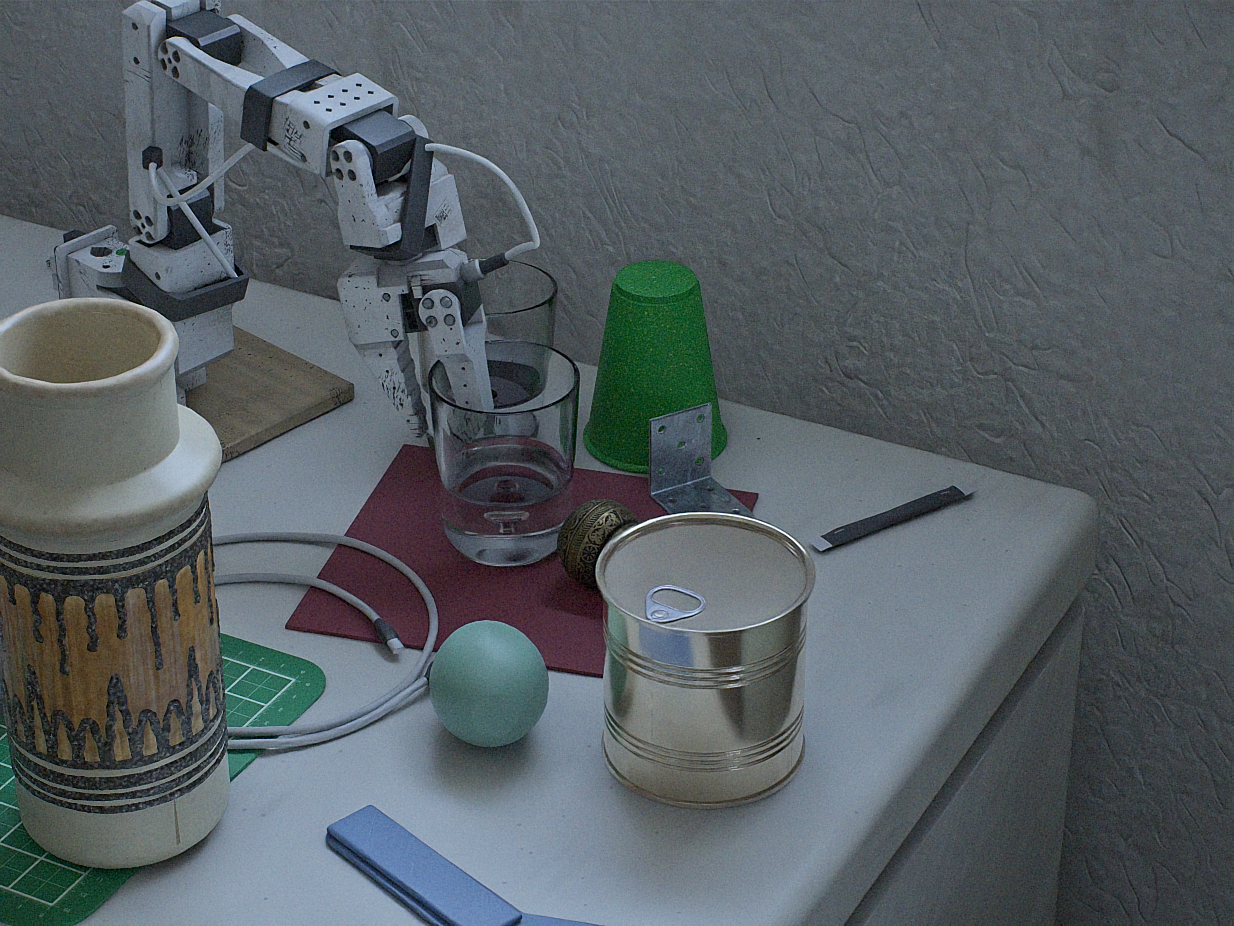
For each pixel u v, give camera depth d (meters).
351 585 1.599
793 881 1.388
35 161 2.103
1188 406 1.752
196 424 1.339
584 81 1.848
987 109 1.724
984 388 1.813
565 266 1.922
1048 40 1.685
